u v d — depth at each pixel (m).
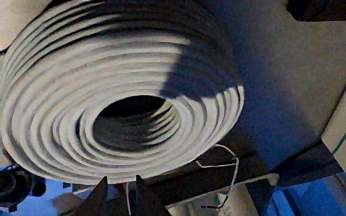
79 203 0.381
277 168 0.476
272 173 0.360
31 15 0.158
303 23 0.217
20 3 0.151
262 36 0.217
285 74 0.265
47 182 0.313
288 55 0.244
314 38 0.235
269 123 0.337
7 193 0.244
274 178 0.374
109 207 0.379
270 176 0.363
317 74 0.279
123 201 0.381
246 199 0.378
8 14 0.154
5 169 0.266
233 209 0.373
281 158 0.443
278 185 0.534
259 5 0.193
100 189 0.120
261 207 0.516
